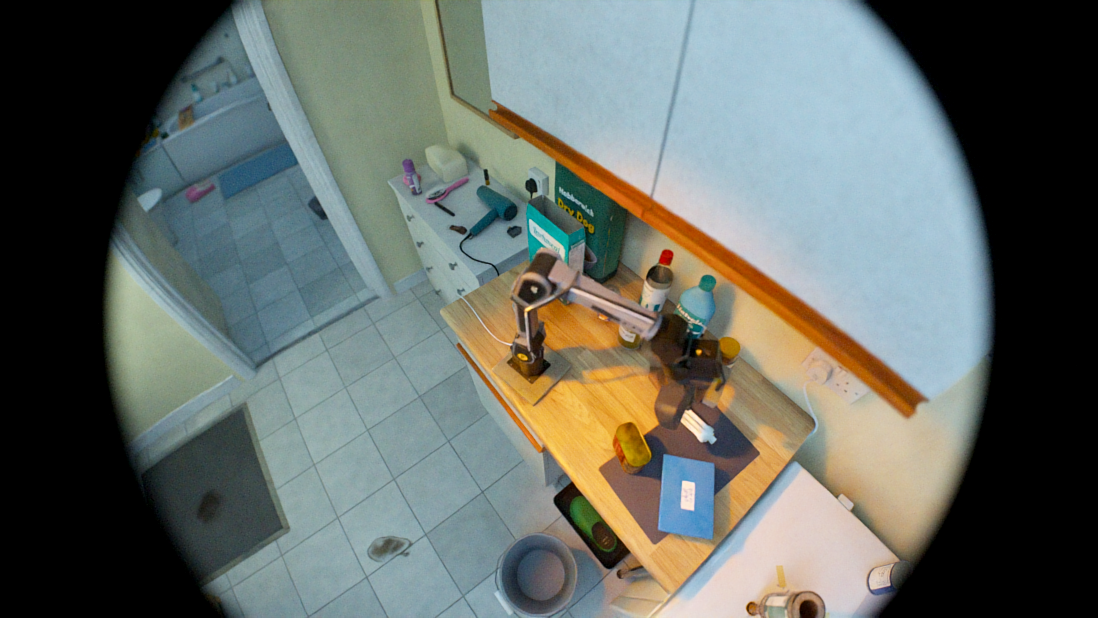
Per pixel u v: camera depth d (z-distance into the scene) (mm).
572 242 1016
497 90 816
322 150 1615
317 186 1820
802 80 359
